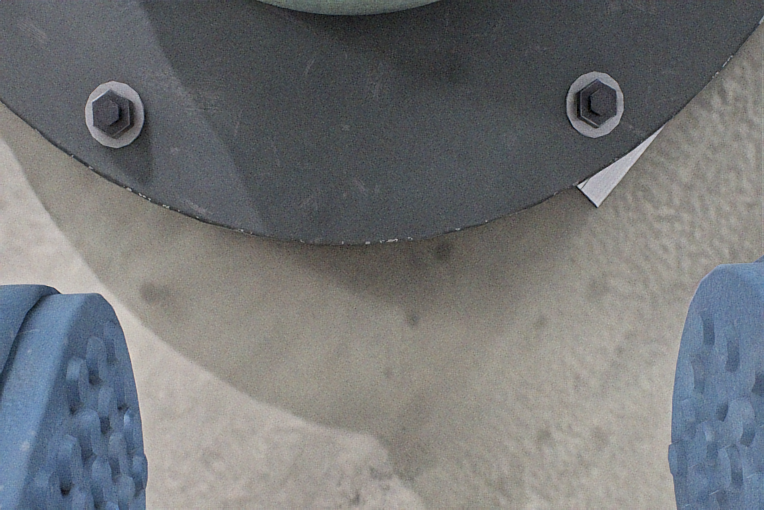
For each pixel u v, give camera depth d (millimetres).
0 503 54
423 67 441
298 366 497
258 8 438
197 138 440
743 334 69
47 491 57
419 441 499
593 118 434
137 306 494
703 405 77
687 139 495
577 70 442
